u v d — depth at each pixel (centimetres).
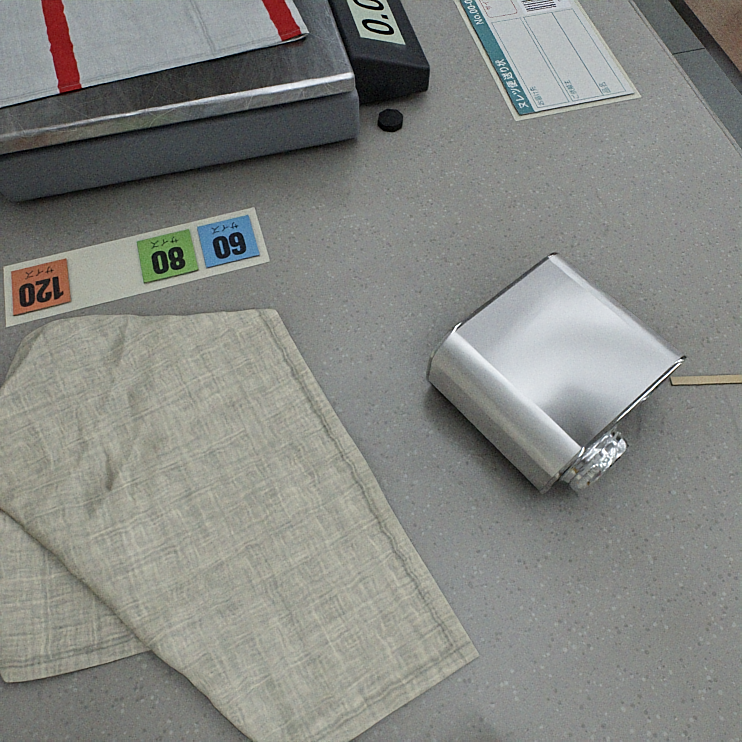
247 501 36.0
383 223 46.4
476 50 55.3
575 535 35.7
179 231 46.0
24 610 33.3
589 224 46.1
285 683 31.9
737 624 33.4
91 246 45.7
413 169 48.8
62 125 41.0
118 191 48.1
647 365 34.0
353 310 42.9
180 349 40.7
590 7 57.9
